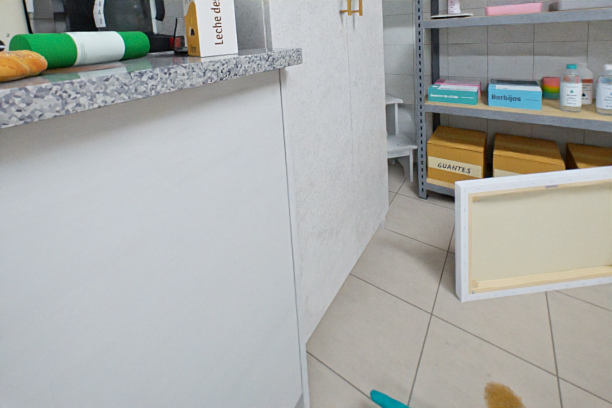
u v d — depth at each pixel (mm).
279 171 537
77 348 285
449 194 1415
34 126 258
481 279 964
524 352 781
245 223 468
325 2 819
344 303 952
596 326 835
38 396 262
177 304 372
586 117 1103
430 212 1383
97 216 298
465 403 684
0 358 242
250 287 478
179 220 373
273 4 637
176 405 372
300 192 728
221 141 427
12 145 246
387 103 1753
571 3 1102
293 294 576
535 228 960
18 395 251
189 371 387
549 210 957
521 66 1503
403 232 1261
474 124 1664
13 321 248
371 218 1114
